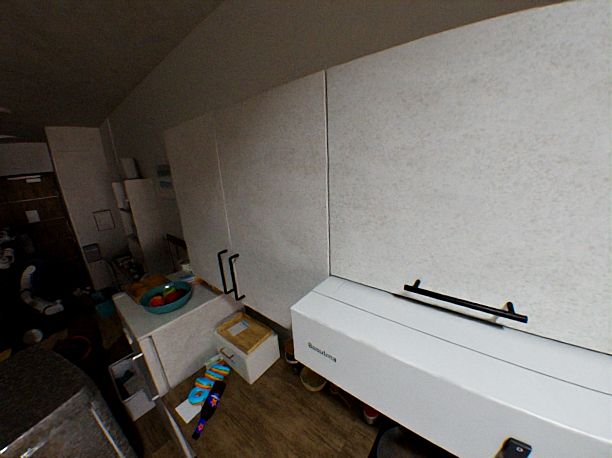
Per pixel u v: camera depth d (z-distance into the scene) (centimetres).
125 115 209.9
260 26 82.5
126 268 251.2
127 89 178.4
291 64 78.5
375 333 31.8
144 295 110.3
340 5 62.6
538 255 26.4
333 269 48.5
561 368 23.3
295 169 48.1
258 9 81.0
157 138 171.0
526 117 24.0
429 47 28.1
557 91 21.7
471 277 32.0
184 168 81.8
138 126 192.7
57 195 383.6
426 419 27.0
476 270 31.4
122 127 225.3
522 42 22.4
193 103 125.5
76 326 192.5
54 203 381.6
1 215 325.9
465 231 31.1
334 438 80.7
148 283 135.5
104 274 333.4
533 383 22.1
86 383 97.0
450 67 27.3
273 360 115.4
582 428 16.9
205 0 89.1
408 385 27.5
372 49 60.7
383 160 35.9
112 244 337.6
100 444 97.8
